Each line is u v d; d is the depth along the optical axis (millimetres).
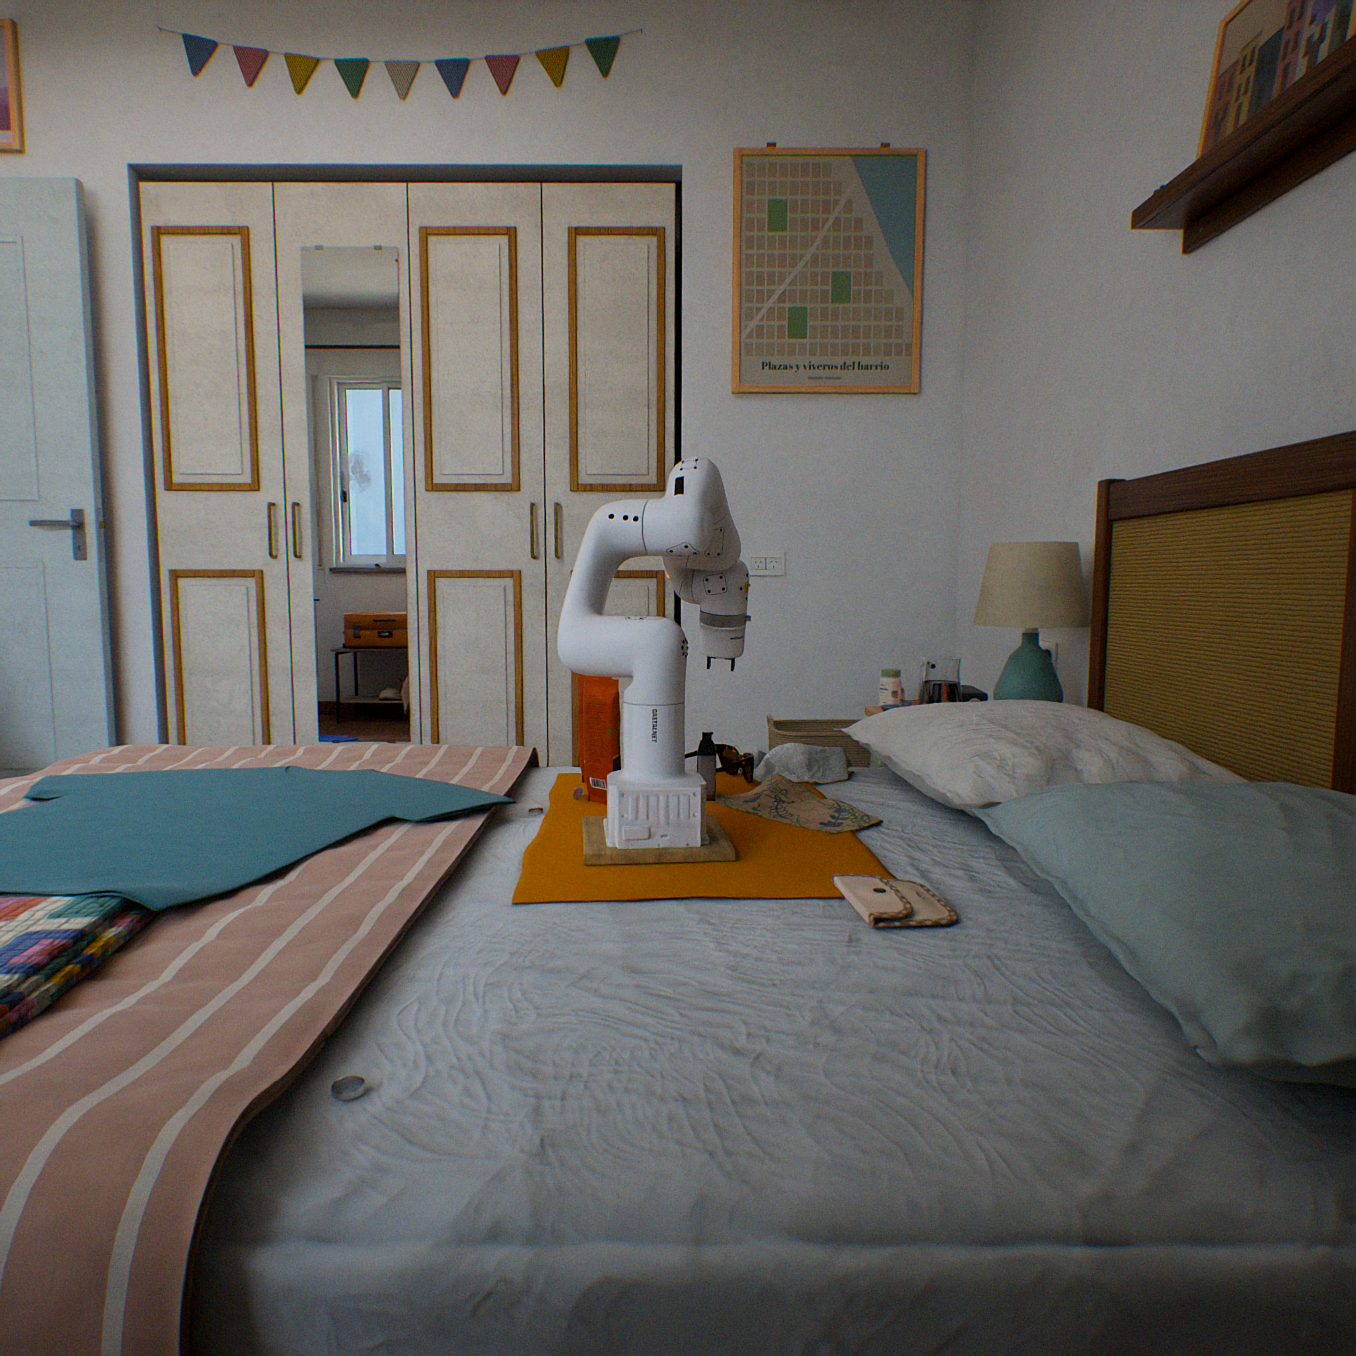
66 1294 499
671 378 2946
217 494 2981
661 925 998
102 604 2889
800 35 2826
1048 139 2274
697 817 1199
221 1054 659
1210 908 695
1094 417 2026
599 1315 524
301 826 1246
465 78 2838
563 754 3067
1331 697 1234
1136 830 853
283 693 3046
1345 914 650
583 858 1207
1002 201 2585
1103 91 1987
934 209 2877
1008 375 2538
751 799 1497
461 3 2817
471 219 2897
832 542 2979
